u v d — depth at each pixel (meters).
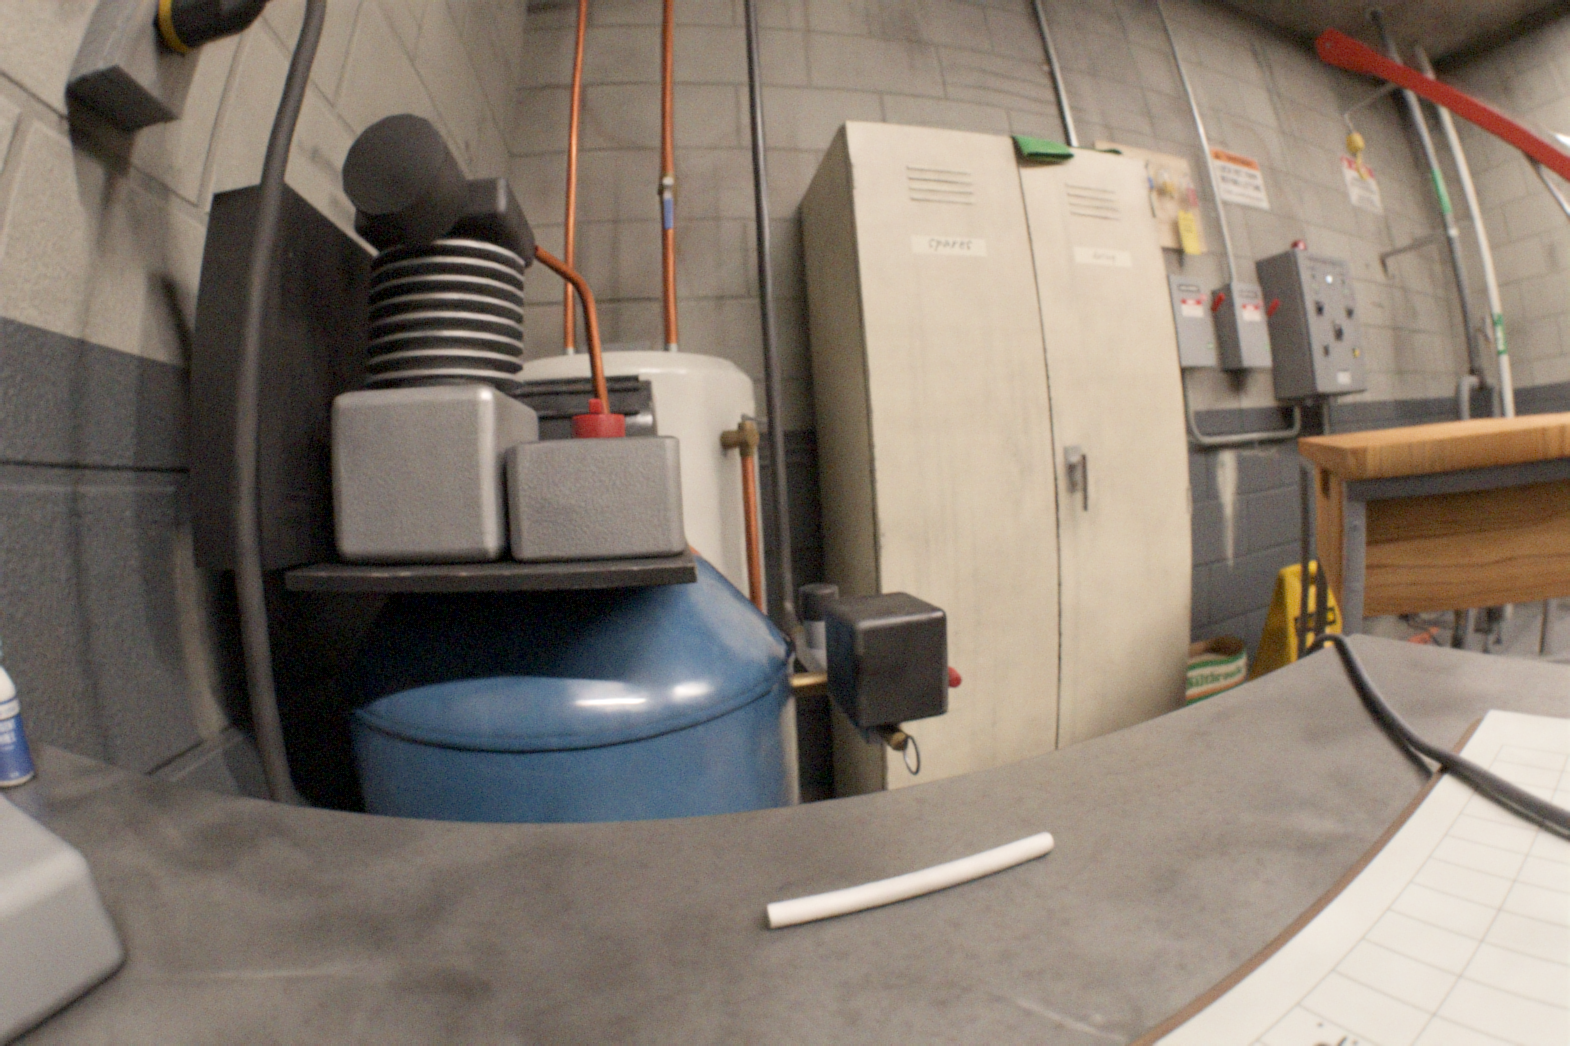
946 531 1.165
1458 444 0.409
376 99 0.685
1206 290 1.837
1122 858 0.128
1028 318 1.230
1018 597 1.181
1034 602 1.186
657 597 0.470
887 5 1.720
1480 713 0.120
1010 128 1.749
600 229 1.525
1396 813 0.099
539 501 0.381
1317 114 2.098
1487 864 0.058
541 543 0.380
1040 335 1.232
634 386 0.662
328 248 0.392
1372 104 2.246
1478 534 0.406
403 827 0.157
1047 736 1.171
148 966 0.061
